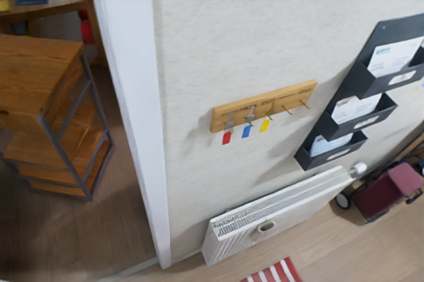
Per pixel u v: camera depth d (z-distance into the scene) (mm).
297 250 1861
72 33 3067
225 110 617
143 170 675
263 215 1310
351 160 1619
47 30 3072
